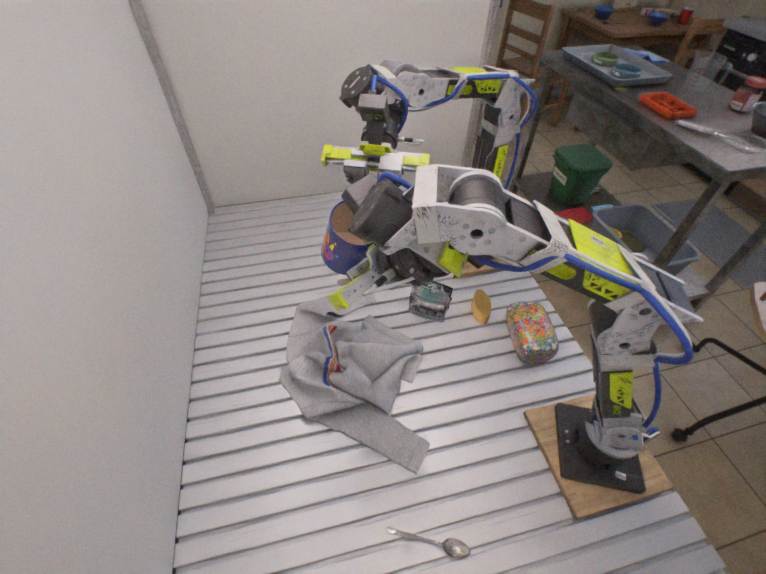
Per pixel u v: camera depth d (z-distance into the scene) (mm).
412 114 1187
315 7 931
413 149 1276
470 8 1012
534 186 2313
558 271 384
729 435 1510
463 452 745
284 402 809
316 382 798
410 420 787
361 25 982
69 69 553
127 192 680
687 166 2878
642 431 607
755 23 2298
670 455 1457
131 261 654
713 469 1423
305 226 1196
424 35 1033
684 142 1270
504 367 873
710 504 1343
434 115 1206
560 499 691
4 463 342
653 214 1906
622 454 651
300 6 923
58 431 416
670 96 1465
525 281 1053
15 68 439
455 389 835
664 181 2741
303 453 739
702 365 1725
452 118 1228
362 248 559
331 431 781
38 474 378
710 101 1501
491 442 759
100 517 461
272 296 1013
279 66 1006
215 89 1009
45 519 377
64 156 509
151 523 575
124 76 745
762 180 2359
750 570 1213
